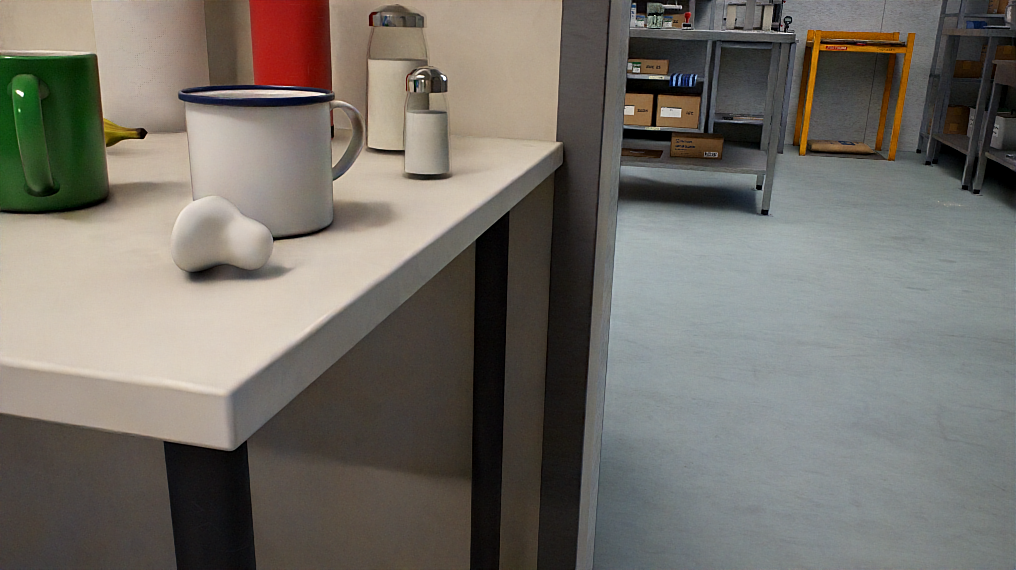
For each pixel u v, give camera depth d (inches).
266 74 31.54
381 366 41.35
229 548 15.15
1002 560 56.89
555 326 38.02
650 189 180.64
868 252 134.70
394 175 26.77
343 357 41.73
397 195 23.79
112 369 11.79
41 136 18.73
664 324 99.69
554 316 37.90
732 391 81.96
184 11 33.76
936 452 71.24
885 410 78.84
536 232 37.46
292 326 13.61
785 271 122.84
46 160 19.12
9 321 13.46
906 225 154.21
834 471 67.70
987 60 181.58
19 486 49.62
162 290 15.17
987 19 235.69
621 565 55.18
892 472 67.81
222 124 17.84
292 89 20.71
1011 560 56.92
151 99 33.85
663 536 58.44
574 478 40.02
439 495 42.71
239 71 38.67
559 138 35.53
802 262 127.82
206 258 15.83
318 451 43.72
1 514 50.65
